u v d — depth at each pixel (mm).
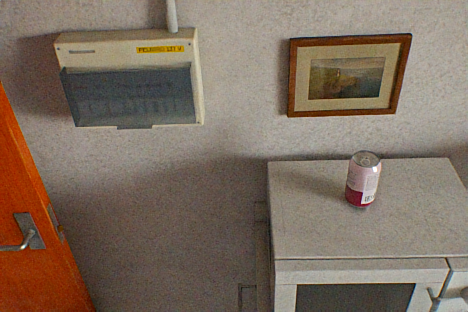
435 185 1037
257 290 1143
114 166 1223
